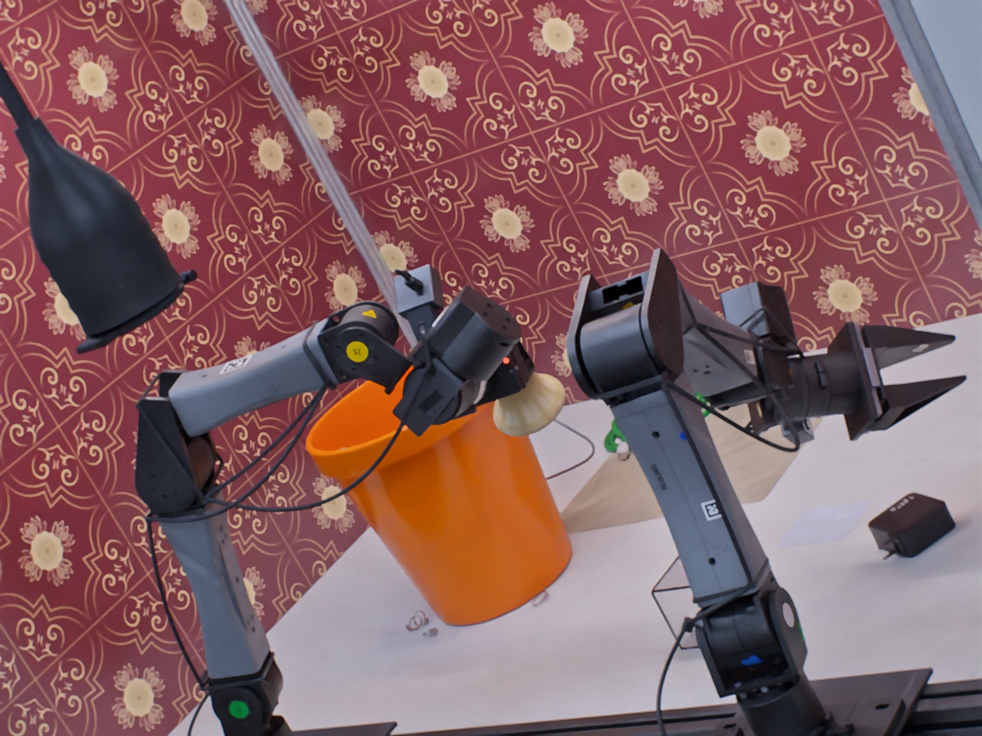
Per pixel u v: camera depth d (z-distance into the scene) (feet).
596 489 8.717
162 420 6.602
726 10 8.301
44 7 8.757
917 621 6.436
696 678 6.802
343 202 9.840
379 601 8.763
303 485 9.392
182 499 6.705
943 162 8.153
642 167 8.918
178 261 9.072
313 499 9.423
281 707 8.241
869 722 5.682
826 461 7.854
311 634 8.795
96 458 8.532
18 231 8.442
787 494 7.756
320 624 8.849
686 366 6.048
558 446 9.416
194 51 9.374
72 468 8.430
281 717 7.190
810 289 8.798
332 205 9.872
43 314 8.462
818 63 8.211
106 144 8.882
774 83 8.364
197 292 9.123
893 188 8.332
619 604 7.600
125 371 8.734
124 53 9.053
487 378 6.468
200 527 6.757
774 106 8.420
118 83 8.995
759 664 5.797
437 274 6.664
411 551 7.943
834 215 8.544
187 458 6.642
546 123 9.060
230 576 6.871
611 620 7.511
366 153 9.688
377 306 6.553
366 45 9.350
